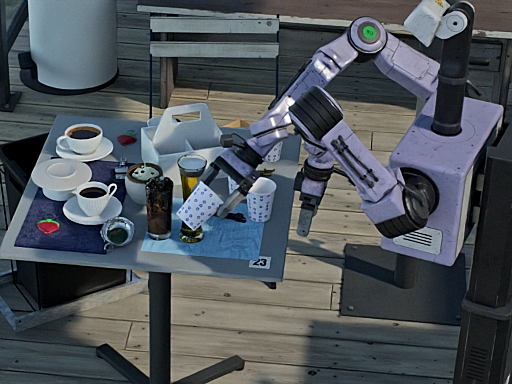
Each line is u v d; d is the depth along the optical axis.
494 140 3.286
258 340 4.486
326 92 2.926
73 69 5.718
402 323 4.581
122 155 3.962
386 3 5.526
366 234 4.998
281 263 3.556
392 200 2.979
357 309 4.622
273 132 3.282
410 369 4.391
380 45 3.398
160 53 4.594
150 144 3.833
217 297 4.667
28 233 3.623
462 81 3.115
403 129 5.619
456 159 3.099
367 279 4.761
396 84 5.928
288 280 4.758
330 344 4.481
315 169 3.291
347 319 4.589
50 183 3.718
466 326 3.313
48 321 4.527
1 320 4.531
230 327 4.536
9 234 3.624
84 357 4.390
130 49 6.116
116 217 3.620
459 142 3.160
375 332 4.537
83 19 5.614
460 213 3.117
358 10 5.460
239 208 3.755
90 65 5.731
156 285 3.953
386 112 5.729
